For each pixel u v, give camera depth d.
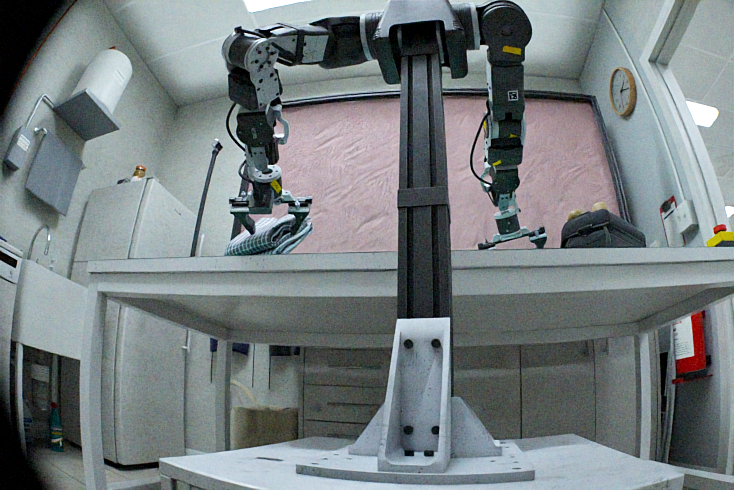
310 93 2.703
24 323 0.899
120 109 2.061
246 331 1.387
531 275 0.656
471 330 1.292
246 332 1.386
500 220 0.963
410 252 0.495
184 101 2.757
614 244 0.848
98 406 0.651
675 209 1.490
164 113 2.633
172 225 1.989
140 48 2.068
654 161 1.712
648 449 1.134
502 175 0.853
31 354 1.271
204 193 1.255
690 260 0.630
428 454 0.370
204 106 2.776
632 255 0.643
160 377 1.777
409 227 0.506
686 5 1.129
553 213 1.517
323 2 2.026
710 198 1.290
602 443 1.331
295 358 2.100
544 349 1.478
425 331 0.443
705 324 1.298
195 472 0.267
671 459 1.391
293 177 1.649
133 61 2.079
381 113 1.730
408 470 0.322
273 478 0.296
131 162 2.289
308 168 1.663
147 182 1.779
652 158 1.729
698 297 0.895
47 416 1.293
